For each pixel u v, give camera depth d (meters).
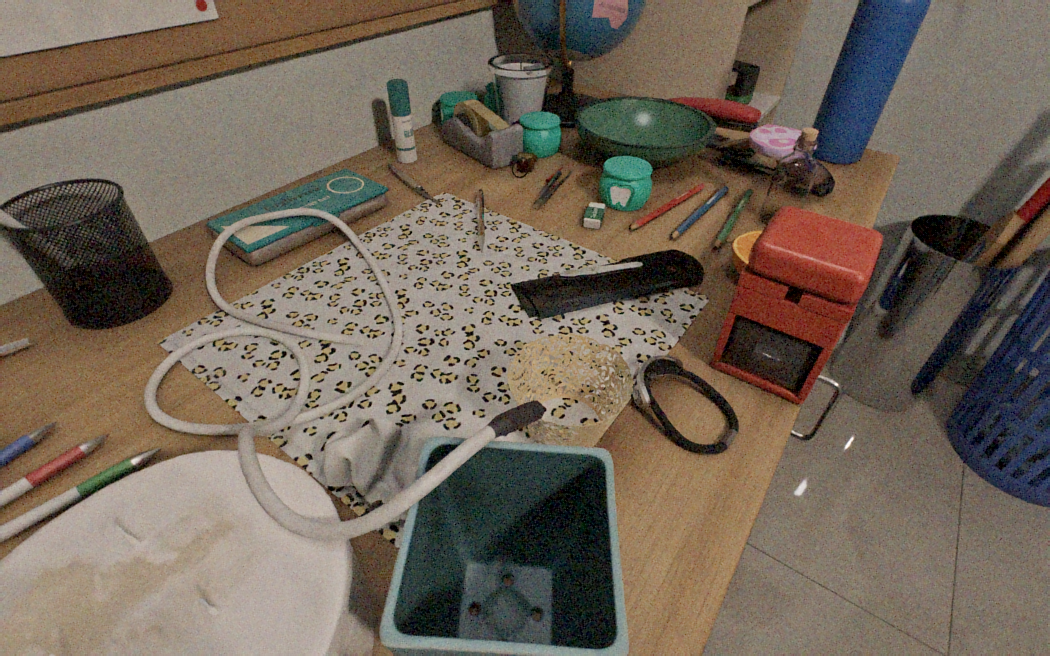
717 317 0.455
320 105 0.631
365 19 0.623
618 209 0.594
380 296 0.468
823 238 0.337
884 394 1.320
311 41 0.575
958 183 1.205
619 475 0.335
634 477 0.334
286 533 0.231
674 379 0.399
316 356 0.410
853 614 0.981
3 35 0.384
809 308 0.336
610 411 0.351
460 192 0.621
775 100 1.257
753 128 0.687
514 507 0.270
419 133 0.756
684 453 0.349
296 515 0.227
